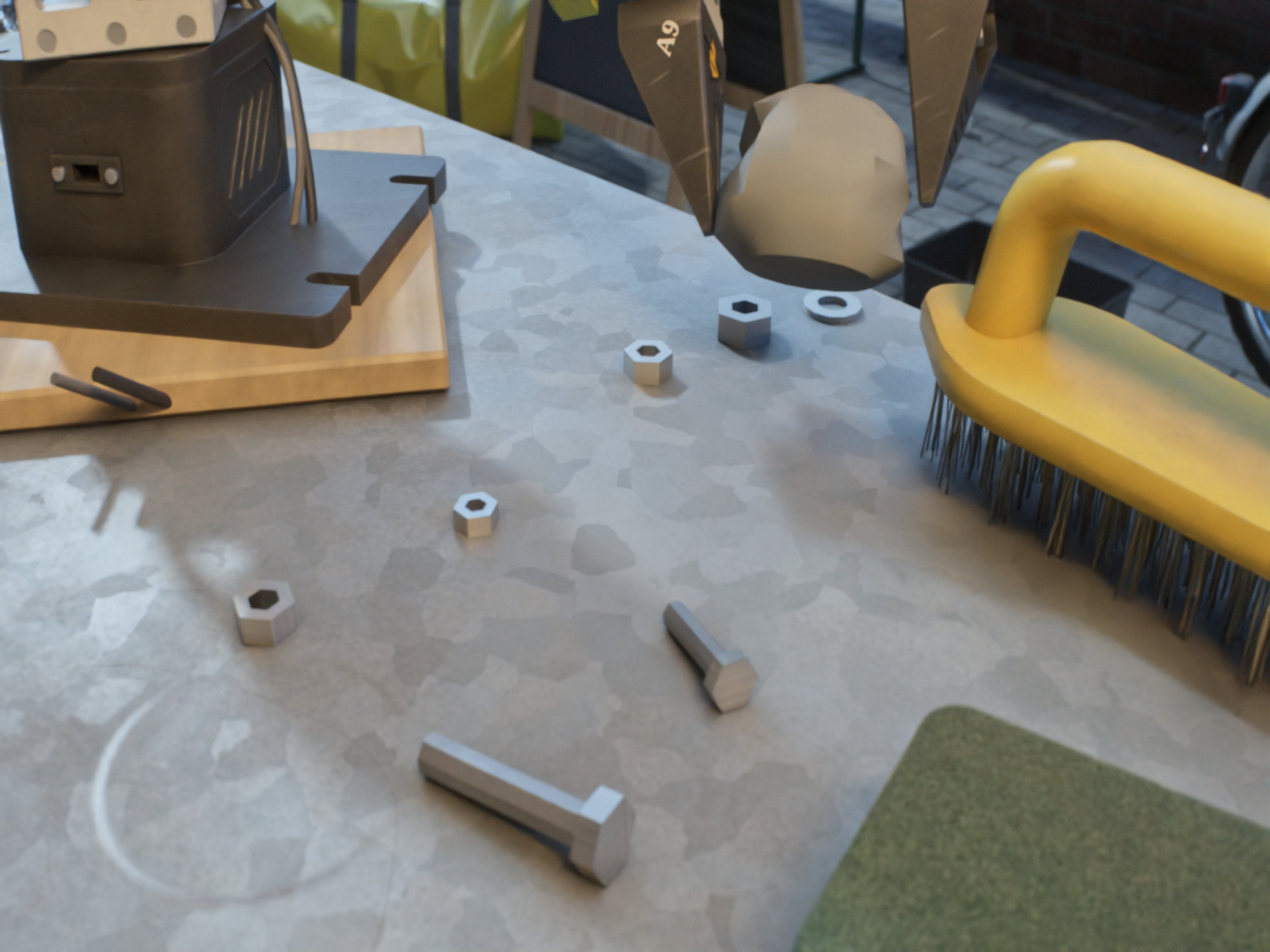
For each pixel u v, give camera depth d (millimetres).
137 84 383
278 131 449
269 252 415
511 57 3037
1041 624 301
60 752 262
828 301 440
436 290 415
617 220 496
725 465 356
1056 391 311
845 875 196
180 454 358
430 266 430
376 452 360
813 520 335
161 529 329
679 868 242
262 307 382
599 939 228
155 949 223
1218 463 285
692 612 304
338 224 434
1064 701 279
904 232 2747
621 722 274
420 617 302
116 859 239
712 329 422
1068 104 3531
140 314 388
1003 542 327
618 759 265
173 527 329
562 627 299
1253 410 305
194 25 386
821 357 408
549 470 353
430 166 479
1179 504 280
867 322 428
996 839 201
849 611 305
